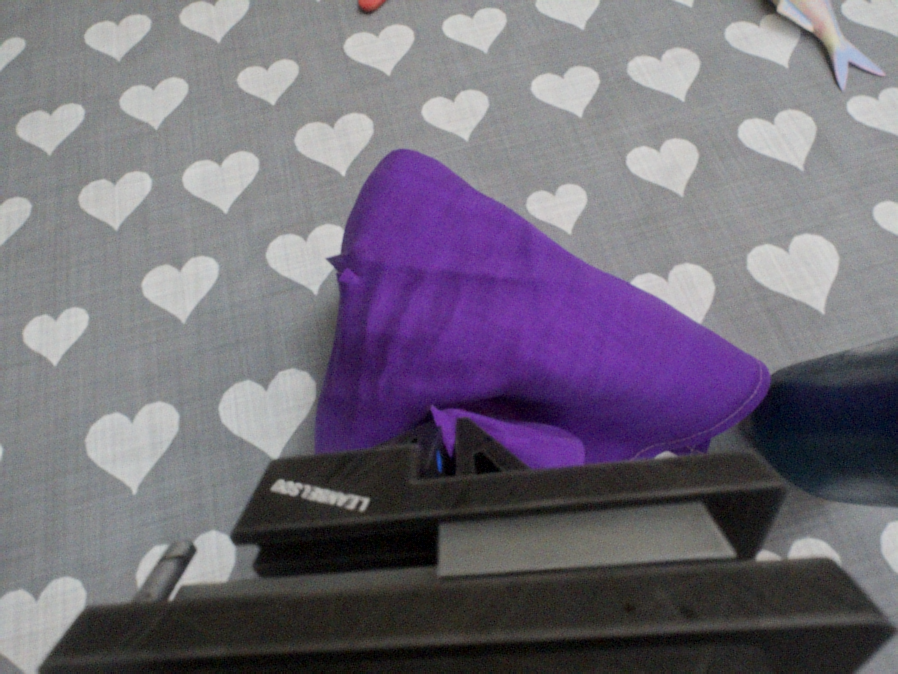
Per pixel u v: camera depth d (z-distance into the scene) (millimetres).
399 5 313
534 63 291
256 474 216
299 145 277
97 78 302
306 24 310
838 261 239
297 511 63
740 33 293
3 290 253
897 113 268
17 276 255
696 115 273
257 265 252
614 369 157
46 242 262
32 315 247
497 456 99
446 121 279
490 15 306
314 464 71
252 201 265
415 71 293
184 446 221
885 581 192
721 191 256
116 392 231
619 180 260
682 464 59
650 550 51
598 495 56
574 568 51
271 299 245
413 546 65
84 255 258
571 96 281
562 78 286
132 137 284
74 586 203
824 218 248
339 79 293
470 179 265
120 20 319
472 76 290
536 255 146
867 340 225
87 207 269
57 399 231
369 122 281
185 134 283
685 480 56
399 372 137
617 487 57
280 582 61
